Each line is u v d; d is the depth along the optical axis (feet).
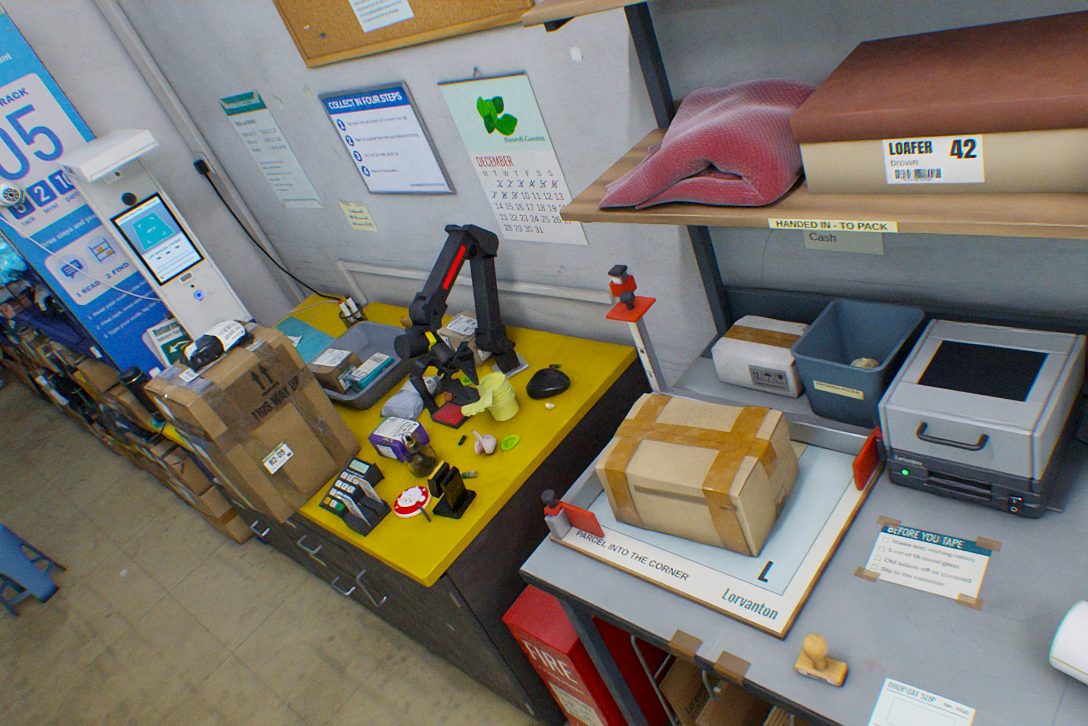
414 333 6.156
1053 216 2.720
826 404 4.554
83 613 10.784
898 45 3.438
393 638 8.360
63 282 8.281
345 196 8.294
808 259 4.984
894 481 4.064
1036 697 3.066
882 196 3.225
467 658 6.780
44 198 8.033
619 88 5.050
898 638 3.450
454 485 5.676
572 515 4.524
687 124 3.886
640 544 4.354
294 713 8.046
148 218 8.296
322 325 9.399
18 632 10.993
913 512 3.925
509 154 6.147
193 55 8.390
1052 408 3.411
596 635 5.028
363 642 8.471
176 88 9.180
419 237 7.876
